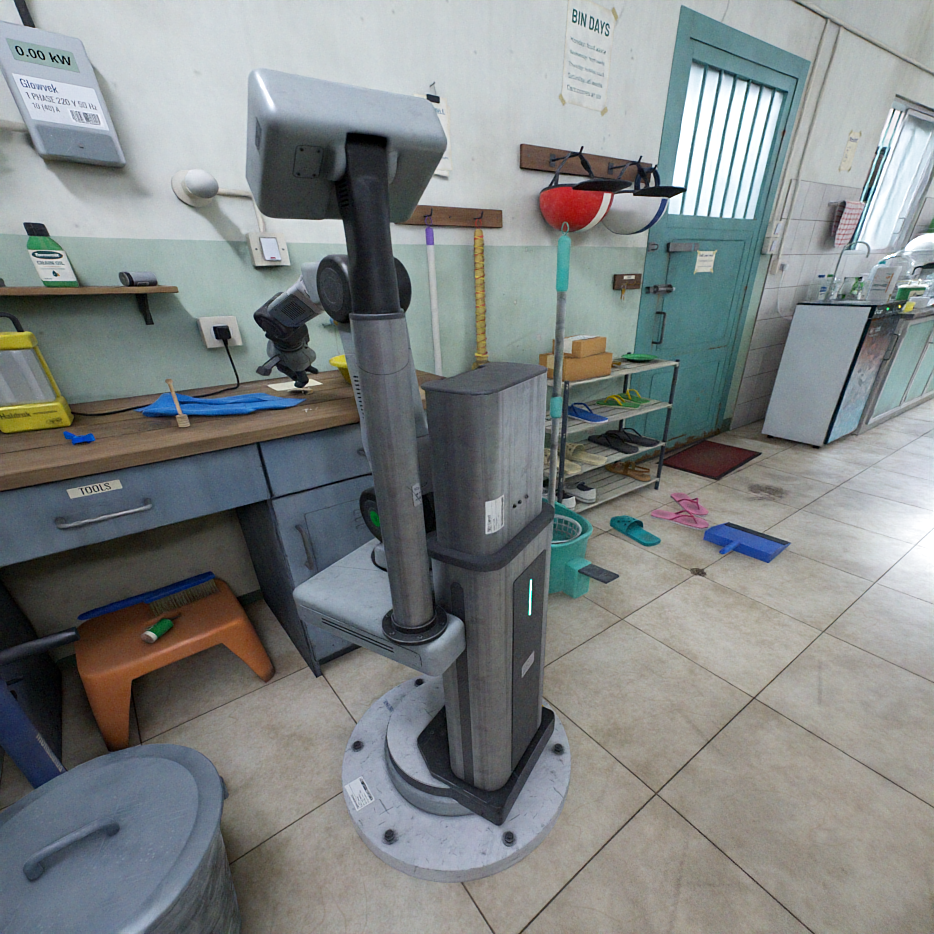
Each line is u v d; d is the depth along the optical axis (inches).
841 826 38.51
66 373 44.90
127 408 43.28
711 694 49.80
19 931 22.42
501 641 28.55
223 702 49.78
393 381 19.64
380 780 40.27
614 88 68.27
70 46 37.01
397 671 53.28
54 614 51.12
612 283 82.29
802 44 87.93
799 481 97.78
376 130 15.77
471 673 29.82
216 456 37.24
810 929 32.98
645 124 73.82
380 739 43.74
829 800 40.23
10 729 30.31
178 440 35.63
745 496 91.93
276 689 51.19
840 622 59.50
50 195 40.43
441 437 23.53
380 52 50.29
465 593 26.79
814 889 34.88
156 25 40.70
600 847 37.05
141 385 48.53
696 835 37.78
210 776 28.59
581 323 81.49
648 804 39.84
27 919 22.79
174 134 43.38
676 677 51.90
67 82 37.47
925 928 33.17
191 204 45.26
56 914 22.90
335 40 47.78
